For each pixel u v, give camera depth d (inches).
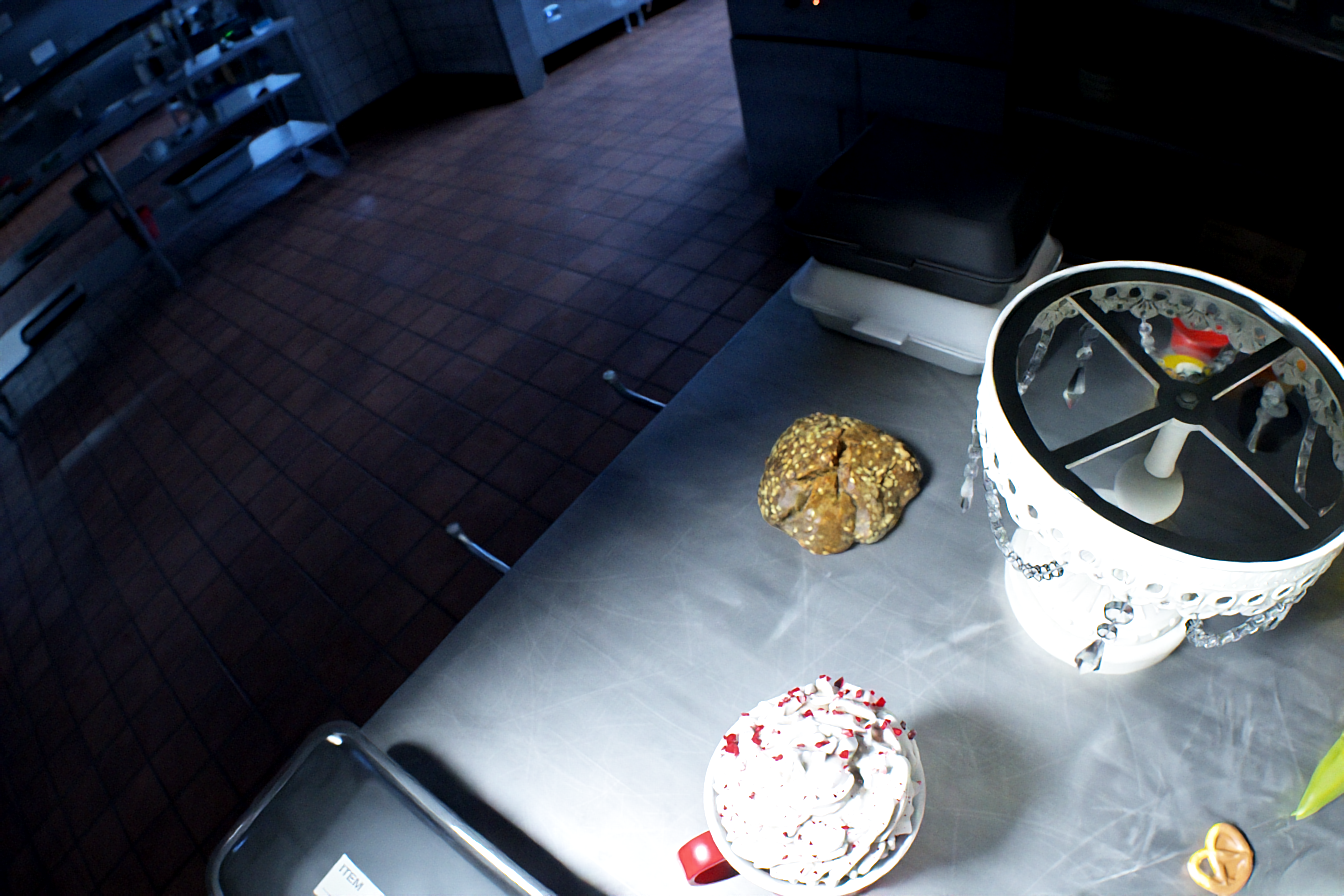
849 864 10.85
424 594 64.23
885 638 17.64
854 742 11.39
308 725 57.31
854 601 18.50
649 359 78.80
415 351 89.48
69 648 68.81
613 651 18.99
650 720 17.52
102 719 61.37
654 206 100.82
